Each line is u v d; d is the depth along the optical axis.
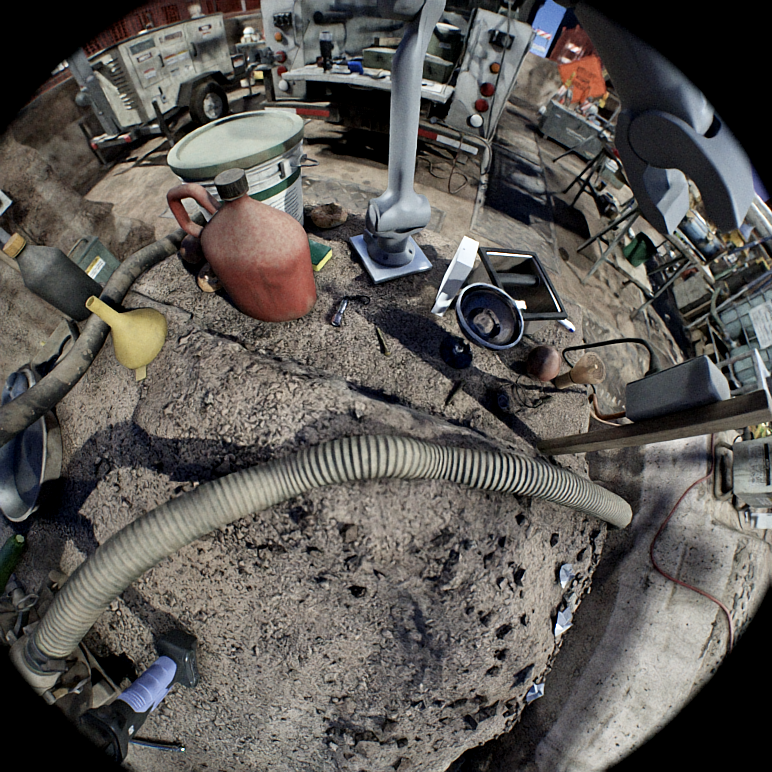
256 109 2.386
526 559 0.256
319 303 0.489
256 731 0.191
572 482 0.257
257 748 0.178
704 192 0.073
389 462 0.252
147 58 0.941
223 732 0.181
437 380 0.464
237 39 2.366
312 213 0.530
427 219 0.423
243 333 0.454
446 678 0.212
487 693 0.204
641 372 1.588
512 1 0.469
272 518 0.264
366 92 1.437
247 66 2.097
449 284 0.412
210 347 0.340
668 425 0.188
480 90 1.078
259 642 0.245
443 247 0.561
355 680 0.238
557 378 0.480
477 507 0.264
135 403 0.318
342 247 0.535
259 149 0.284
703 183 0.069
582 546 0.304
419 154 2.108
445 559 0.239
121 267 0.338
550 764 0.273
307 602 0.271
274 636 0.251
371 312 0.492
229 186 0.230
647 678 0.281
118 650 0.200
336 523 0.247
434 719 0.202
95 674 0.147
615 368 1.557
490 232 1.796
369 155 2.018
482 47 0.797
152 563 0.160
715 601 0.243
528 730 0.427
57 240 0.864
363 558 0.246
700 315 1.833
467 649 0.216
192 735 0.168
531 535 0.273
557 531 0.301
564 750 0.287
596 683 0.400
